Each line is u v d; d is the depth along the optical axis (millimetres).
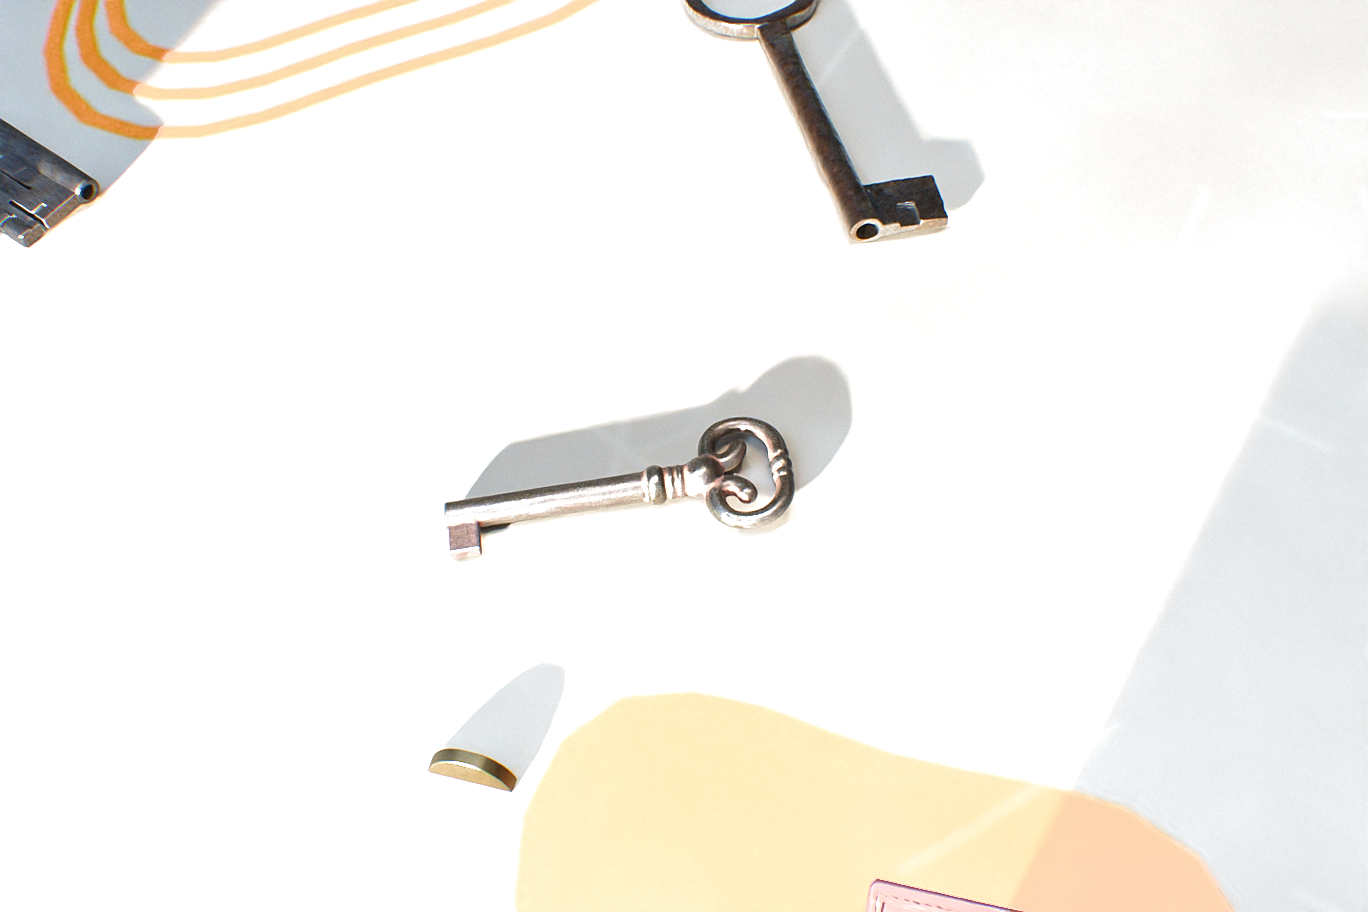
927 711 342
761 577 365
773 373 403
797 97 457
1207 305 410
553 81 478
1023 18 486
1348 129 448
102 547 379
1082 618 354
